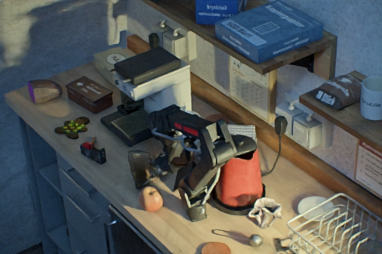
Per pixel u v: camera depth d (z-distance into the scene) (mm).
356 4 2432
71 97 3288
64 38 3497
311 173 2852
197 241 2618
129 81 2918
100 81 3417
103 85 3391
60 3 3366
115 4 3554
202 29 2614
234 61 3009
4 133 3579
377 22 2389
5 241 3856
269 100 2920
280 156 2961
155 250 2691
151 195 2702
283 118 2784
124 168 2936
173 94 3034
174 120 2540
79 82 3291
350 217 2684
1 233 3818
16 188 3751
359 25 2454
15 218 3827
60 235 3770
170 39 3211
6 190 3718
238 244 2600
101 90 3237
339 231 2597
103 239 3161
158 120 2607
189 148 2535
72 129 3131
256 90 2963
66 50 3545
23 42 3375
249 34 2474
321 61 2611
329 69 2596
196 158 2969
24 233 3903
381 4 2349
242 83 3020
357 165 2653
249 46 2433
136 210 2750
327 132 2731
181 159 2953
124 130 3040
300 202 2727
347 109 2366
